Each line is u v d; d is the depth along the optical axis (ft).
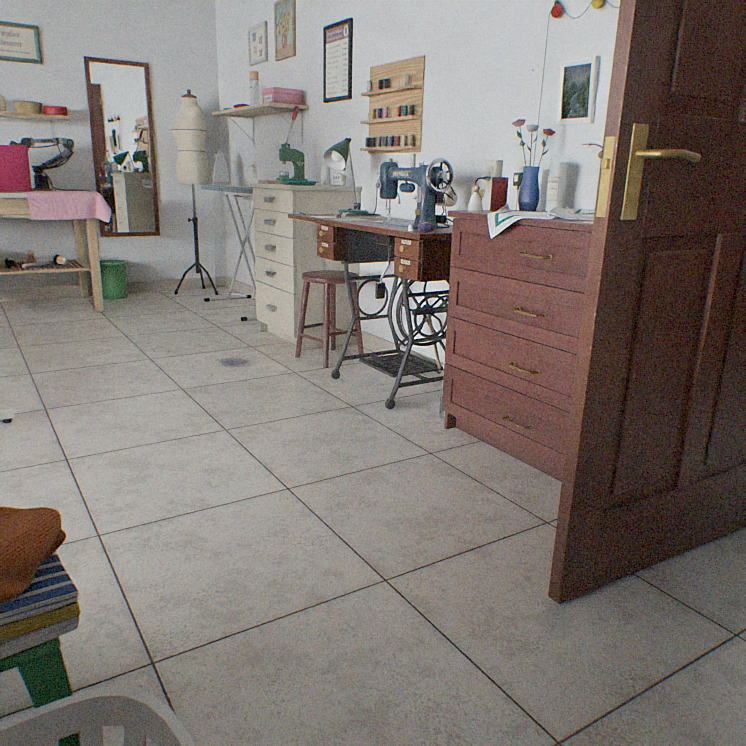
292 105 12.966
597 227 4.292
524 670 4.419
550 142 8.104
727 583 5.441
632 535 5.335
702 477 5.710
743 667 4.501
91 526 6.041
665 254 4.626
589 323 4.452
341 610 4.975
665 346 4.908
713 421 5.538
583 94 7.552
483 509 6.543
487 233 7.328
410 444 8.073
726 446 5.734
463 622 4.878
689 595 5.269
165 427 8.395
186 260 17.880
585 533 5.001
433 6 9.595
